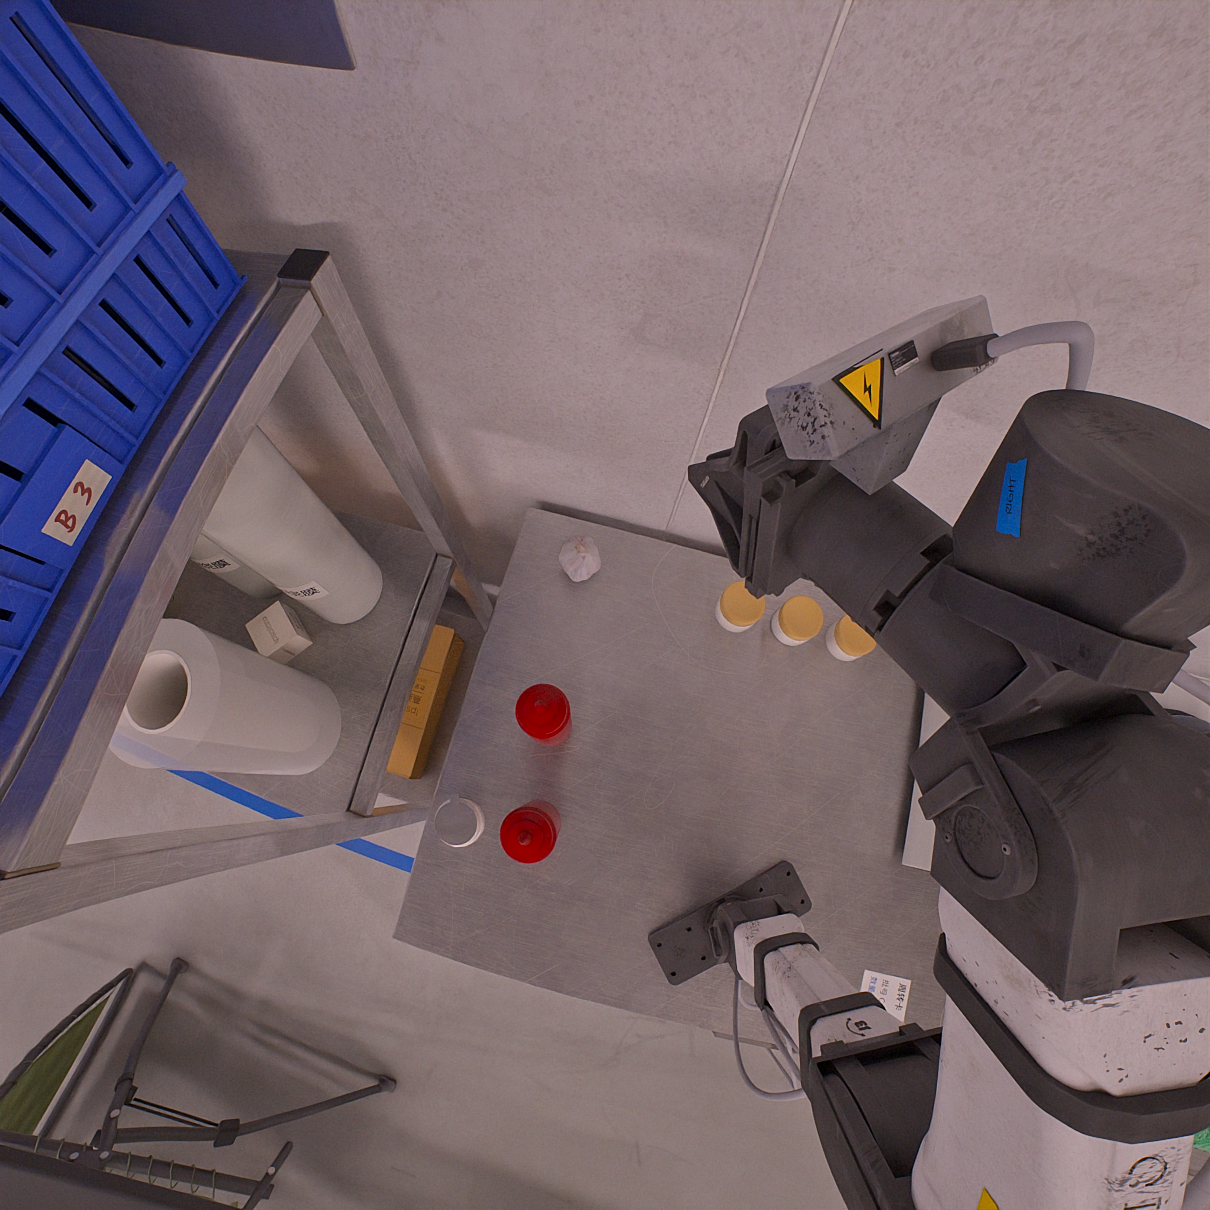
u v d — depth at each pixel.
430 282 0.449
